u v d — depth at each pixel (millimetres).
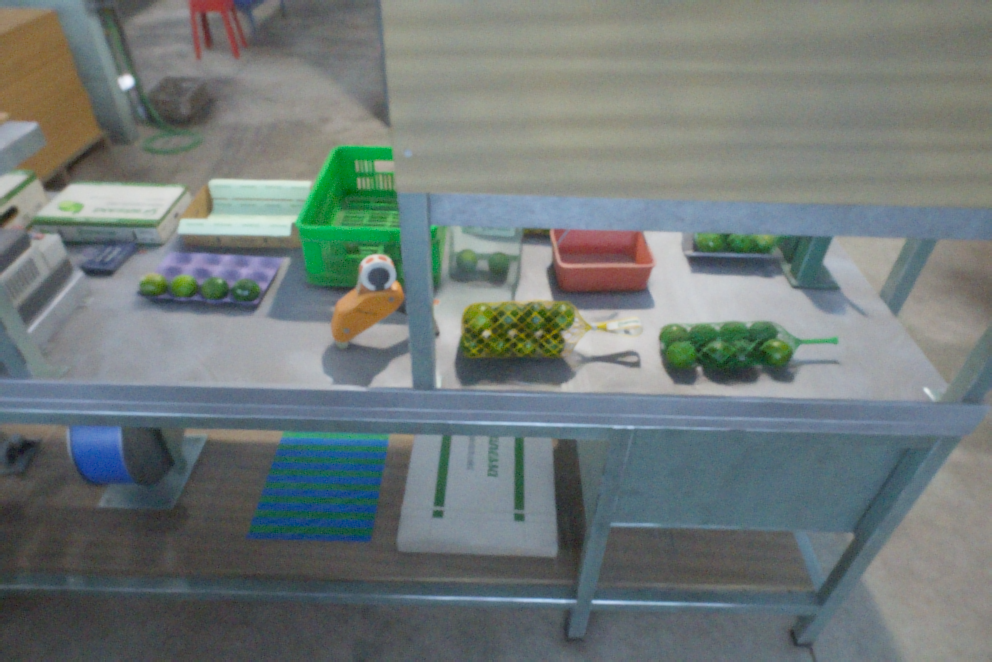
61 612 1712
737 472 1313
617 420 1148
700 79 772
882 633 1719
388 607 1743
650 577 1592
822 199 870
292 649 1651
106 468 1557
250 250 1528
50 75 3439
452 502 1693
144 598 1747
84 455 1537
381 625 1705
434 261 1382
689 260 1533
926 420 1136
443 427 1169
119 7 6647
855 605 1779
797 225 938
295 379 1190
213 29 6091
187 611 1722
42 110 3377
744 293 1438
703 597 1573
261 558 1607
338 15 6601
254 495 1752
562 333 1313
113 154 3912
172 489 1752
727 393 1188
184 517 1694
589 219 937
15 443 1822
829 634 1714
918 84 772
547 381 1202
